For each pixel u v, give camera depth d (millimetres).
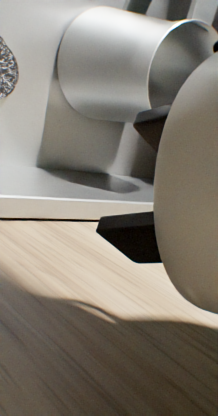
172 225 110
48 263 245
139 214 130
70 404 142
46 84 386
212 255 104
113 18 360
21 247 259
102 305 211
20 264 235
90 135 424
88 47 359
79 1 383
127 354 176
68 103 402
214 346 197
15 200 295
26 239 273
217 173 102
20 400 140
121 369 166
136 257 146
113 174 451
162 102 399
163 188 113
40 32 371
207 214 103
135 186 415
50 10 371
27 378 150
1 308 189
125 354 175
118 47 340
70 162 420
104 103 364
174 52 389
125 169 458
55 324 185
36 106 386
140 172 470
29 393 143
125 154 453
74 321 191
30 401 140
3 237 268
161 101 401
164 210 112
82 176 406
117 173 454
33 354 163
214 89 113
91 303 210
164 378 166
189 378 170
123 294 227
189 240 106
